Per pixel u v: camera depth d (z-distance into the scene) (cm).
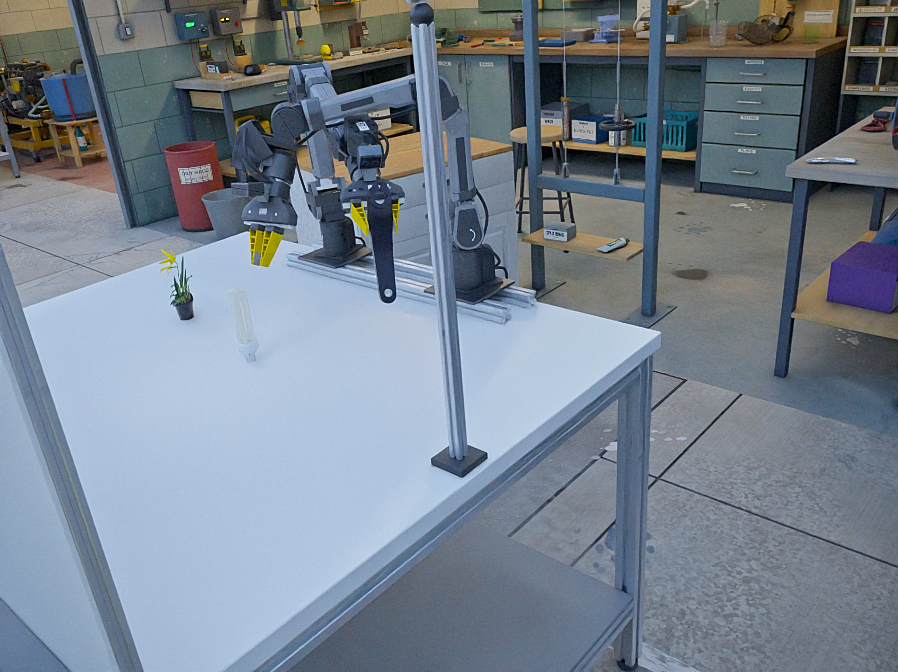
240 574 97.4
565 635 163.6
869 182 251.2
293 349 154.4
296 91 174.1
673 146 538.4
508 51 574.0
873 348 313.3
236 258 207.1
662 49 307.2
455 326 105.8
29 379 62.1
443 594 176.8
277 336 160.5
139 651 87.4
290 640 91.0
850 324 274.1
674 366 312.5
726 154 499.8
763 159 485.8
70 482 66.4
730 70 478.9
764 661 182.8
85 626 74.3
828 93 478.3
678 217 480.0
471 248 160.1
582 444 268.4
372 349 151.7
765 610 196.6
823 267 391.9
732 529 224.3
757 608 197.3
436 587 179.0
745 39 510.0
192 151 507.5
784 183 482.9
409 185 310.3
